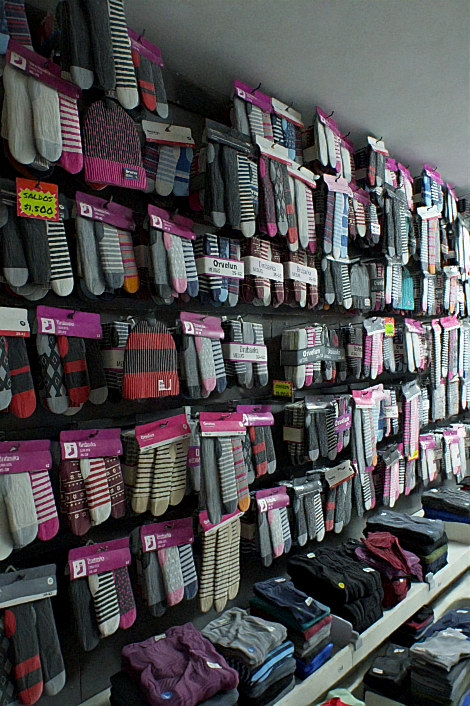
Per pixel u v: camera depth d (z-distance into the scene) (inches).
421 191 109.65
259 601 66.84
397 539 84.64
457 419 135.40
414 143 98.31
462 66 71.00
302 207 77.32
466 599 99.96
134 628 64.05
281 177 70.28
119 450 55.65
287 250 78.51
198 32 61.47
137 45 58.78
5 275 48.25
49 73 47.81
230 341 69.17
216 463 62.60
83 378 53.49
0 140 53.32
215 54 66.22
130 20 58.83
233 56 66.81
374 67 70.55
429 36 63.73
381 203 102.95
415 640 81.30
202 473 61.71
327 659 64.46
